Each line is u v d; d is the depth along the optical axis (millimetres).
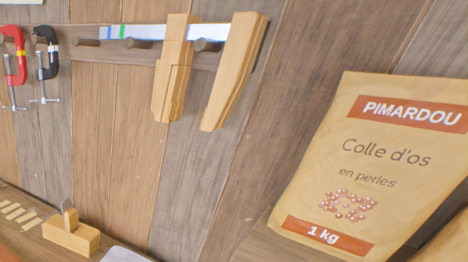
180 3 495
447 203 388
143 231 803
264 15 396
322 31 395
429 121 313
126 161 732
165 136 627
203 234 674
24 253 835
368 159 351
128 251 762
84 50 644
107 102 690
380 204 355
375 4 354
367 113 346
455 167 309
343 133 364
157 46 533
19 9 745
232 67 413
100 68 661
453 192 379
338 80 406
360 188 363
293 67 432
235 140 534
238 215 595
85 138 794
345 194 376
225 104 440
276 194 528
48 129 883
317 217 406
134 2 545
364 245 380
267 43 440
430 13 330
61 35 668
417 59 351
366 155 352
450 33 327
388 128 335
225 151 555
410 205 337
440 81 305
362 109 349
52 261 803
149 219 768
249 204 569
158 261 784
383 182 346
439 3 323
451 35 327
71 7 641
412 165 327
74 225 816
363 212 369
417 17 337
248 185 554
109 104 689
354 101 353
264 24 406
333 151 373
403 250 426
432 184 322
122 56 589
